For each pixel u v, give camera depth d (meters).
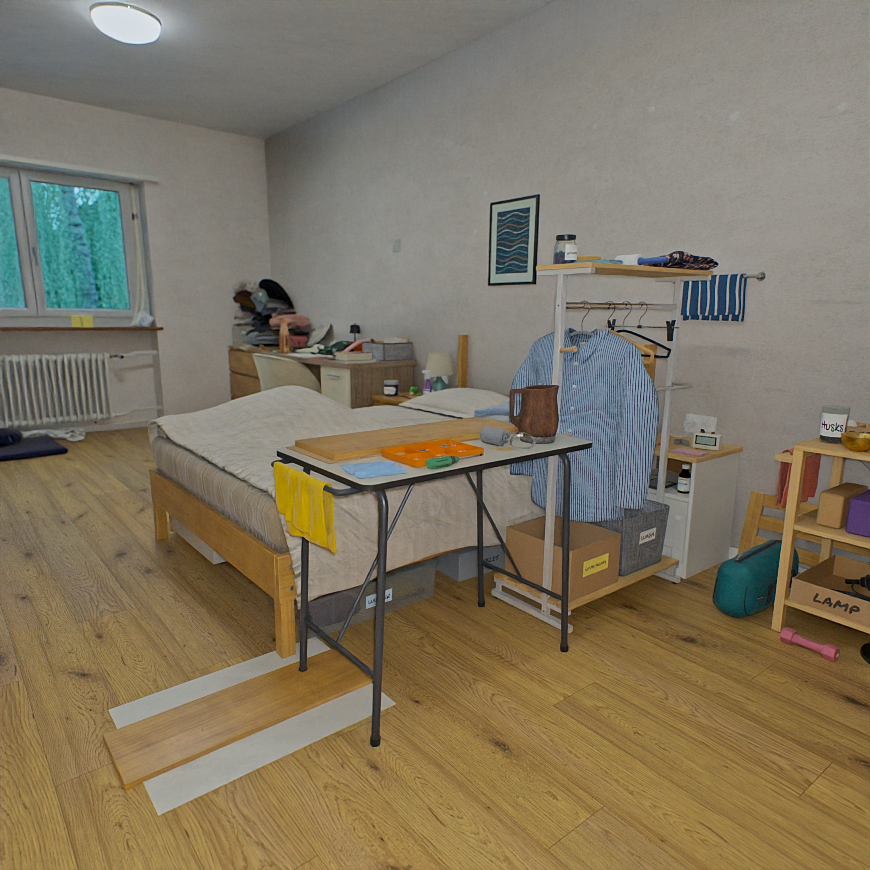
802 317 2.672
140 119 5.580
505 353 4.038
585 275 3.489
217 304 6.239
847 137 2.483
